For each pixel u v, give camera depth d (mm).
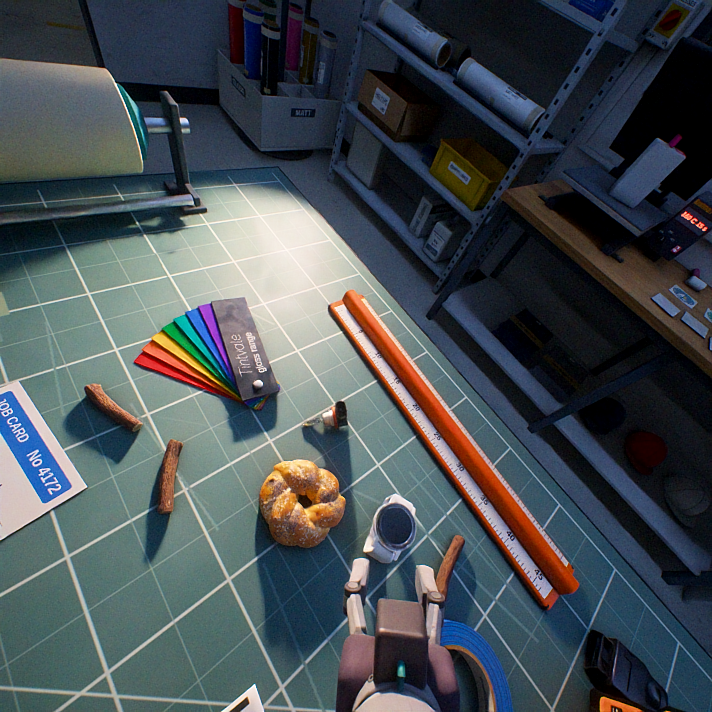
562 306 1919
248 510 340
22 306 384
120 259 460
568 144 1580
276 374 436
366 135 2127
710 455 1656
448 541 384
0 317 369
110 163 424
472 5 1678
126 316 416
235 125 2503
